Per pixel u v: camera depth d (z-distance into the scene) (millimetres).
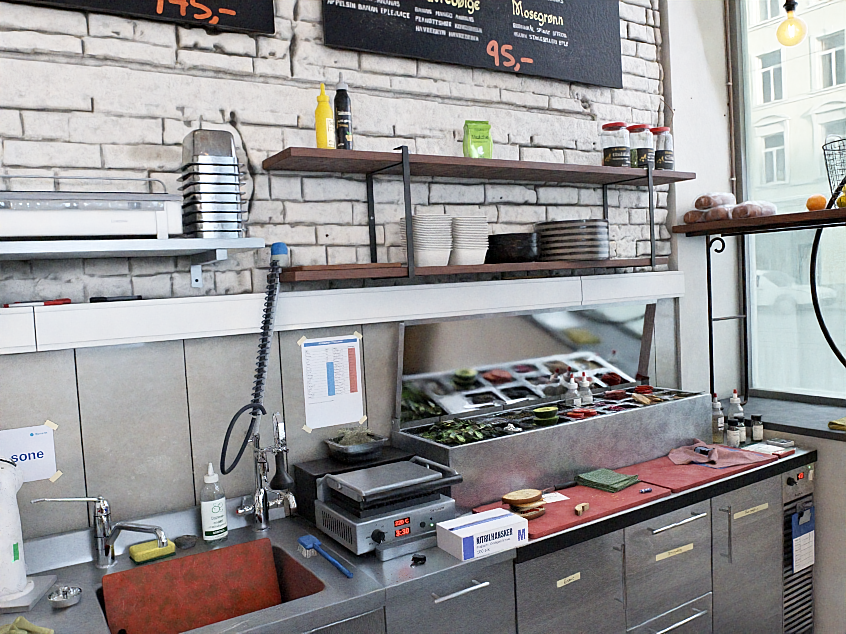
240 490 2182
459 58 2541
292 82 2276
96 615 1589
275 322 2177
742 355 3512
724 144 3421
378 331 2432
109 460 1976
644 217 3156
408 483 1944
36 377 1874
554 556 1980
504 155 2727
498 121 2704
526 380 2733
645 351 3082
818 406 3135
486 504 2222
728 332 3466
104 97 1958
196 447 2107
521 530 1900
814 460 2685
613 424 2523
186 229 1977
